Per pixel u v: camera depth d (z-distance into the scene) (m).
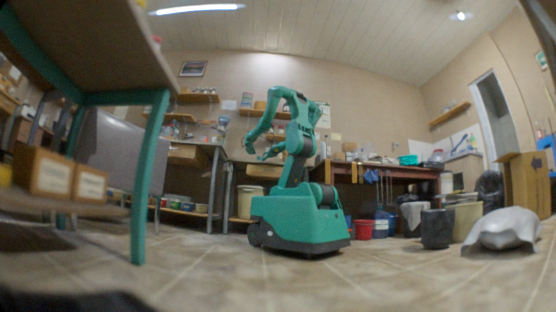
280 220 1.132
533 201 0.575
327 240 1.022
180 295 0.428
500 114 2.240
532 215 0.361
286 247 1.038
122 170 0.929
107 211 0.452
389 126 2.844
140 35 0.432
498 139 2.147
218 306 0.417
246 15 2.171
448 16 1.502
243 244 1.363
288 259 1.023
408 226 1.547
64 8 0.181
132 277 0.432
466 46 1.829
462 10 1.282
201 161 1.990
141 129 1.081
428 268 0.635
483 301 0.215
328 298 0.512
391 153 2.724
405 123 2.918
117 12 0.314
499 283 0.241
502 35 1.072
